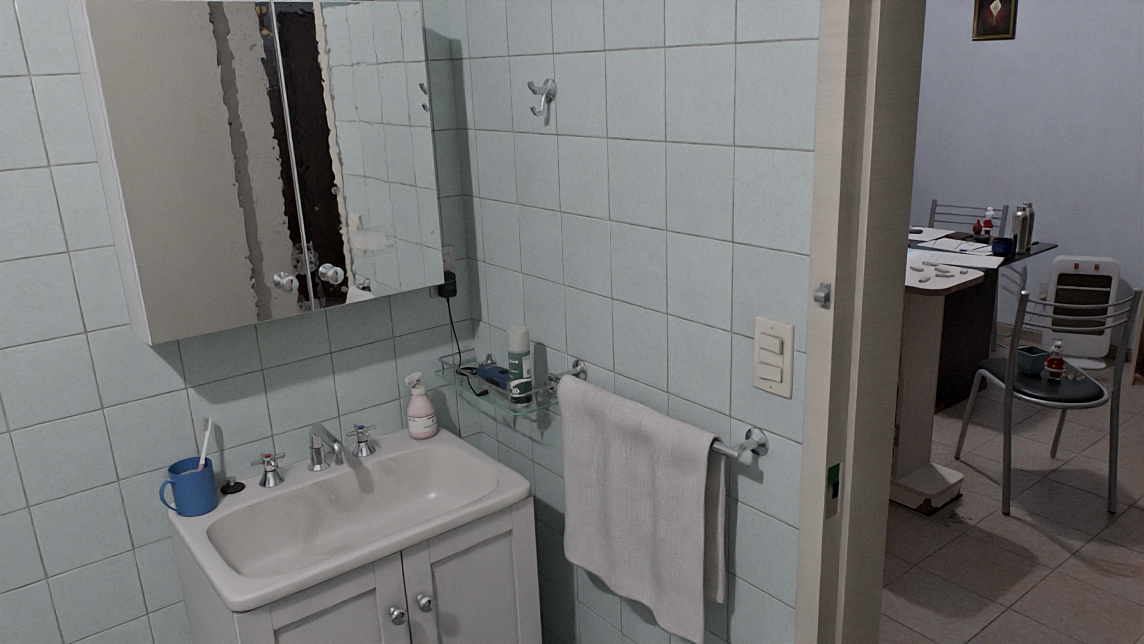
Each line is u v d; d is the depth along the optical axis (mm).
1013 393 3088
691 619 1523
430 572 1637
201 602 1634
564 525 1966
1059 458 3545
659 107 1439
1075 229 4632
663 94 1425
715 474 1452
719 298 1423
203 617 1653
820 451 1314
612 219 1598
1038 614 2587
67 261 1536
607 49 1510
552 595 2079
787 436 1369
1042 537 2987
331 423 1925
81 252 1547
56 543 1622
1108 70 4347
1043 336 4571
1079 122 4504
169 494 1735
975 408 4067
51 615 1644
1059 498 3236
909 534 3041
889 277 1291
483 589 1739
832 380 1275
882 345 1318
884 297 1294
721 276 1409
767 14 1228
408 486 1933
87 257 1555
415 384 1968
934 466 3322
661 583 1557
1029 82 4657
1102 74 4372
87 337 1583
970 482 3383
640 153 1499
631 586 1647
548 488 1987
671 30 1380
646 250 1541
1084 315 4501
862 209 1225
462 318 2083
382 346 1964
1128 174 4375
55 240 1518
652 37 1417
